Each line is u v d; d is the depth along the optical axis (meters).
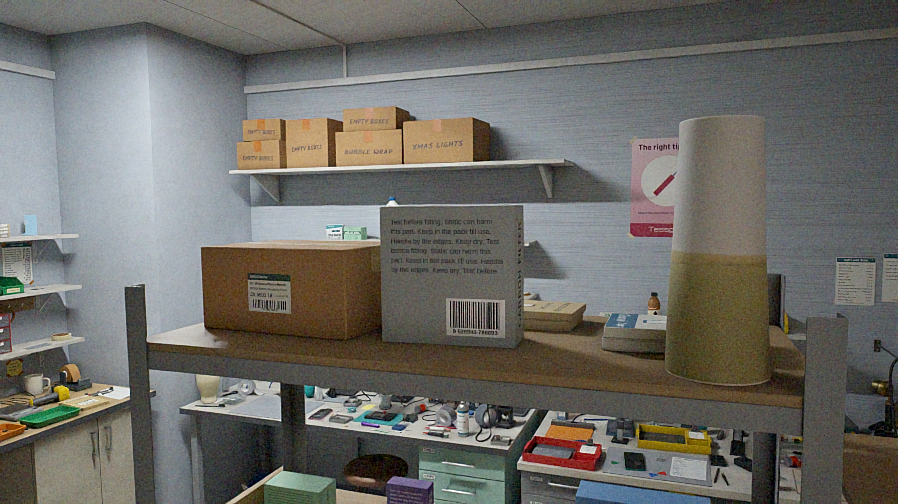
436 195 3.440
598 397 0.679
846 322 0.589
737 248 0.643
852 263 2.784
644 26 3.006
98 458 2.916
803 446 0.610
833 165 2.783
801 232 2.847
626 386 0.668
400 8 2.921
